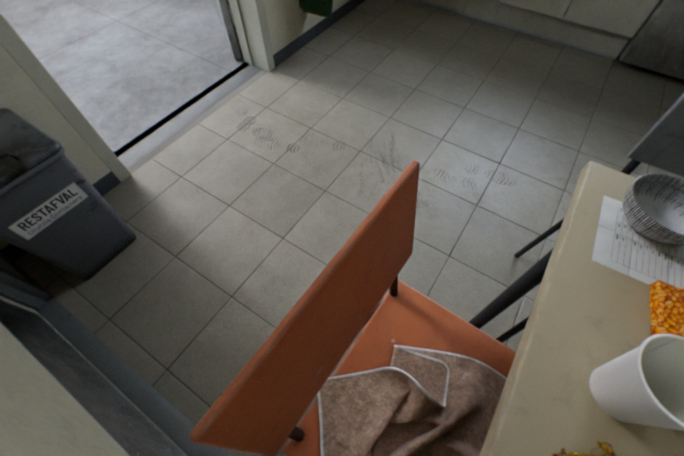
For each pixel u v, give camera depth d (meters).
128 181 1.452
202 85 1.830
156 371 1.035
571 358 0.354
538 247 1.285
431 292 1.182
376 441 0.555
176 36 2.105
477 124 1.669
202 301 1.159
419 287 1.192
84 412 0.717
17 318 0.935
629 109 1.741
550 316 0.379
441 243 1.292
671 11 1.655
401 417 0.556
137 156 1.528
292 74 1.891
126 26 2.168
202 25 2.181
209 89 1.811
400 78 1.877
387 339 0.648
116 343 1.080
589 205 0.466
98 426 0.705
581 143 1.600
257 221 1.342
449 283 1.201
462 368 0.617
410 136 1.619
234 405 0.285
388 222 0.418
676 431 0.319
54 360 0.852
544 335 0.367
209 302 1.157
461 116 1.702
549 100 1.778
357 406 0.582
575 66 1.952
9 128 0.916
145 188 1.432
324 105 1.743
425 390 0.595
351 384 0.601
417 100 1.771
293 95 1.787
